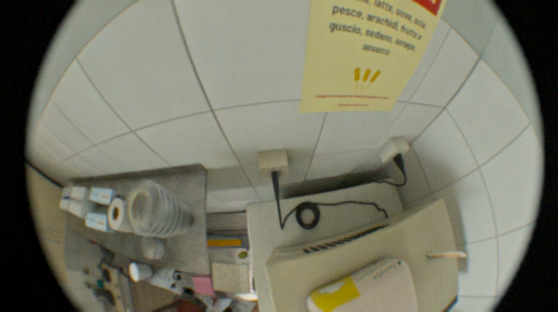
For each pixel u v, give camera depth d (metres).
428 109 0.280
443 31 0.101
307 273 0.188
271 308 0.318
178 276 0.622
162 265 0.248
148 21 0.080
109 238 0.242
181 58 0.138
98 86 0.104
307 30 0.139
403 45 0.144
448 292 0.112
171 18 0.090
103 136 0.187
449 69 0.163
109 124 0.172
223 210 0.921
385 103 0.256
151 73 0.138
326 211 0.484
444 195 0.296
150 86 0.153
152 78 0.144
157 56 0.122
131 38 0.084
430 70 0.177
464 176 0.225
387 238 0.209
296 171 0.493
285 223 0.465
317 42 0.152
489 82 0.102
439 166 0.321
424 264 0.169
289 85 0.209
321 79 0.203
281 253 0.303
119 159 0.273
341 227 0.455
